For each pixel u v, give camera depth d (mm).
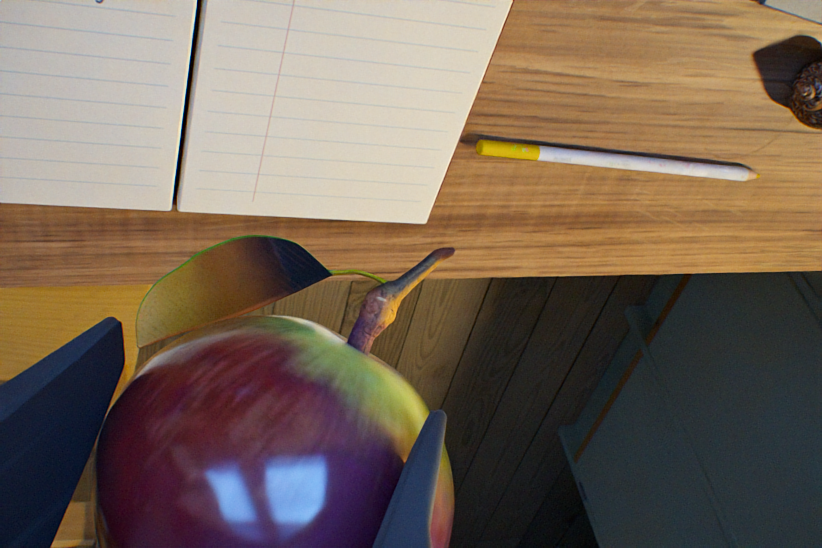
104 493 182
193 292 214
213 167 496
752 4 504
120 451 179
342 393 180
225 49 444
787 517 1519
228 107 469
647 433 1924
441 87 487
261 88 464
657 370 1884
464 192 567
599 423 2128
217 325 197
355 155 510
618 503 2045
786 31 523
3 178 474
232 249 214
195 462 170
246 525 166
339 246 580
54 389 175
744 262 679
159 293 213
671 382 1835
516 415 2236
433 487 159
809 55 540
